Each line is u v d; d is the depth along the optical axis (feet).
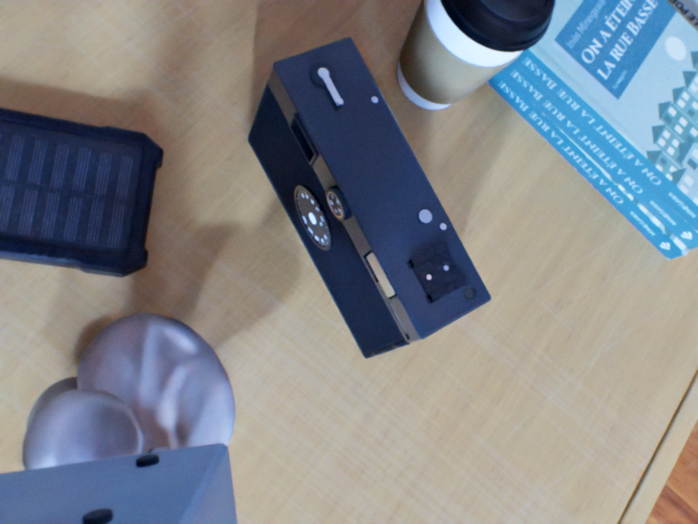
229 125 1.263
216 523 0.556
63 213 1.096
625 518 1.387
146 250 1.130
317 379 1.226
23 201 1.079
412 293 1.010
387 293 1.030
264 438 1.174
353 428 1.231
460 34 1.121
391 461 1.243
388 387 1.269
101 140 1.138
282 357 1.212
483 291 1.052
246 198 1.246
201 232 1.206
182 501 0.497
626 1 1.431
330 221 1.096
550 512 1.333
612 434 1.417
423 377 1.297
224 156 1.248
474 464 1.298
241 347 1.191
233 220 1.230
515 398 1.355
